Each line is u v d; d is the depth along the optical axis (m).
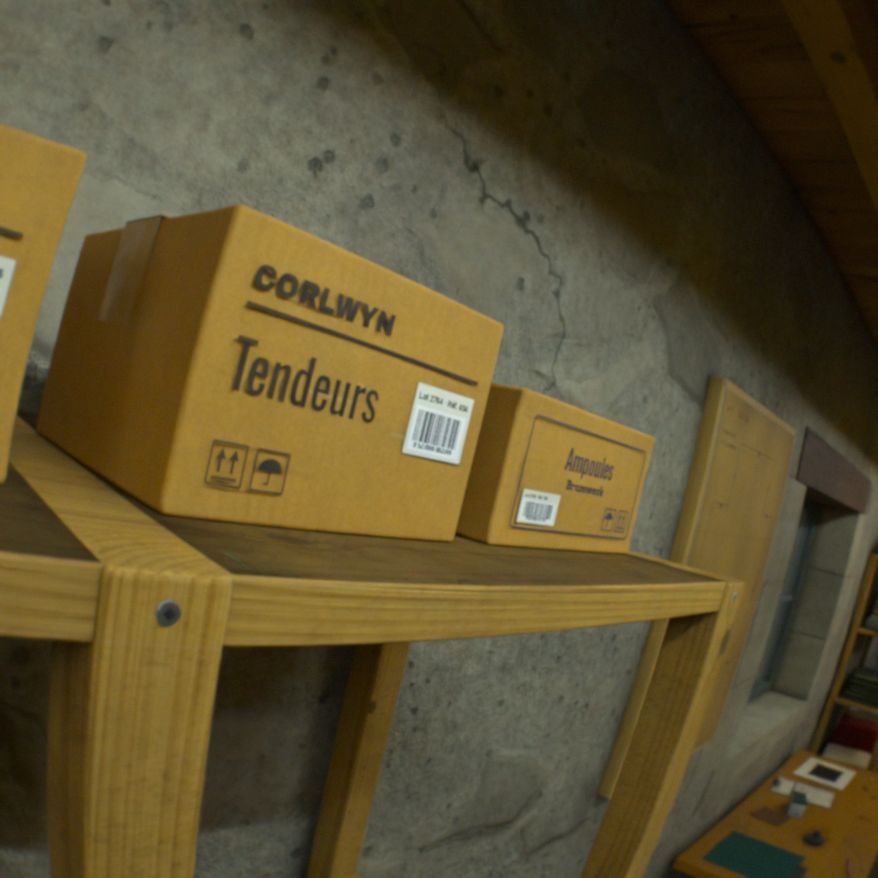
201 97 0.569
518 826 1.191
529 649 1.096
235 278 0.275
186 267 0.289
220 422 0.281
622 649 1.342
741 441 1.528
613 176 1.061
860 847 2.034
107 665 0.178
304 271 0.300
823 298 2.053
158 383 0.285
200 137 0.579
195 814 0.205
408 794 0.941
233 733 0.707
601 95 1.009
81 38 0.469
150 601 0.187
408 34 0.725
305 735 0.784
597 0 0.969
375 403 0.344
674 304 1.265
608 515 0.542
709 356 1.413
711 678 0.546
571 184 0.985
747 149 1.455
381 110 0.721
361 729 0.764
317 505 0.328
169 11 0.521
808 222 1.856
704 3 1.090
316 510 0.329
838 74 0.898
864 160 1.124
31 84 0.449
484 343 0.402
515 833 1.189
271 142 0.634
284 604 0.227
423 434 0.373
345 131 0.694
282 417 0.304
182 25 0.535
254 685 0.721
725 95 1.344
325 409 0.321
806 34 0.833
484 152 0.847
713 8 1.096
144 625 0.186
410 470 0.372
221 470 0.285
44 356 0.513
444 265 0.830
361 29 0.678
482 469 0.455
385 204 0.751
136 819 0.188
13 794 0.513
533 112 0.901
